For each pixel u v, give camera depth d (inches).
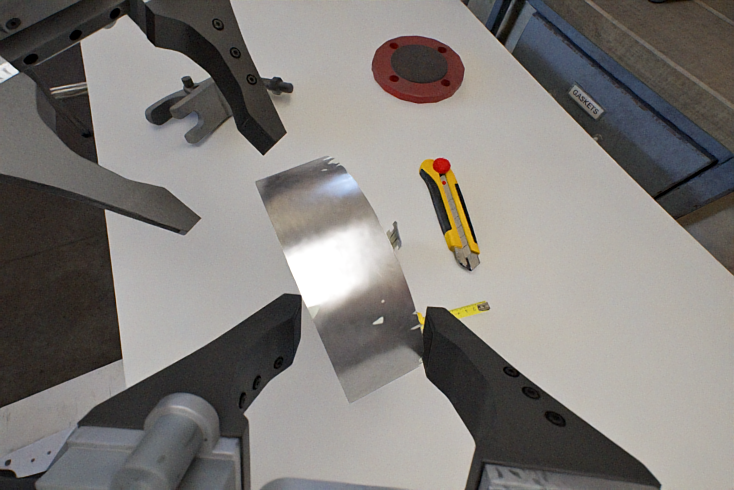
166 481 2.47
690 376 14.41
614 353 14.65
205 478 2.87
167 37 6.22
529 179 18.86
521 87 22.43
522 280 15.99
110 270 45.87
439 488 12.07
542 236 17.18
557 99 25.41
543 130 20.69
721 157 18.54
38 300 43.56
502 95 21.97
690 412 13.76
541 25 24.57
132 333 13.91
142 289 14.78
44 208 49.64
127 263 15.29
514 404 3.84
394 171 18.59
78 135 56.20
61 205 50.03
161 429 2.73
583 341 14.81
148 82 20.70
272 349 5.10
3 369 39.80
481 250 16.62
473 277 15.93
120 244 15.70
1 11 4.64
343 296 4.97
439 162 17.66
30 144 4.68
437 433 12.85
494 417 3.75
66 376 39.73
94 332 42.10
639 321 15.38
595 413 13.51
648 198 18.66
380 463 12.31
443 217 16.58
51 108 5.40
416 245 16.55
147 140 18.63
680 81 18.09
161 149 18.40
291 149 18.91
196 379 3.82
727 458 13.11
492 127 20.58
